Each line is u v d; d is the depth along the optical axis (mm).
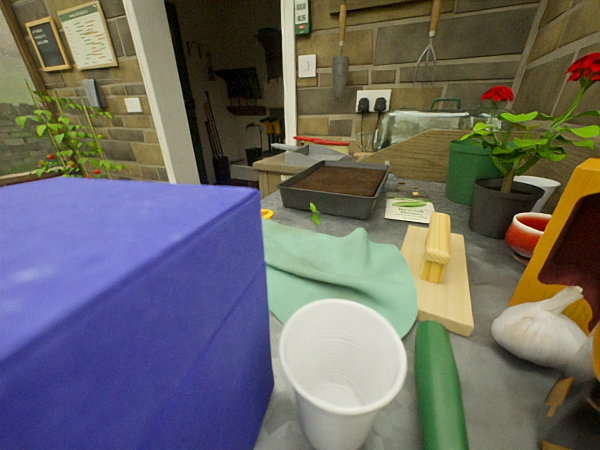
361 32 1005
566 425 135
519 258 336
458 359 209
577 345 178
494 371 199
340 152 1063
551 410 153
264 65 3171
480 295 279
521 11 804
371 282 261
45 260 60
